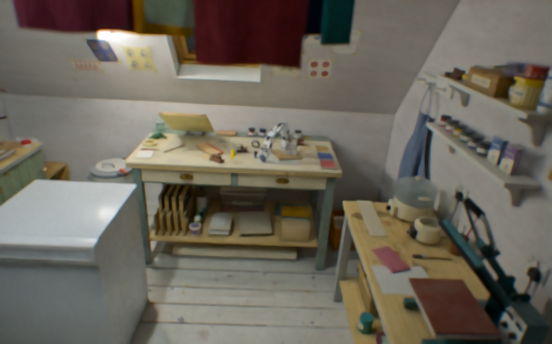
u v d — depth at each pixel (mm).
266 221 3121
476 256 1248
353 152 3446
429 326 1371
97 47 2640
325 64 2757
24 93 3130
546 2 1526
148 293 2679
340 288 2674
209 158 2675
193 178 2669
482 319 1394
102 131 3301
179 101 3197
